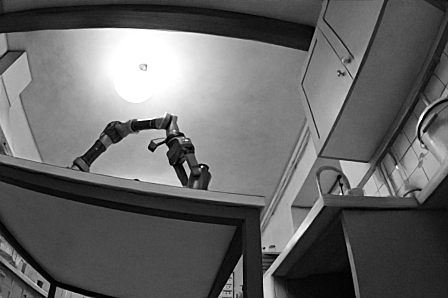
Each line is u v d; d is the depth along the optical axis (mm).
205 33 1917
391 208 712
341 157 1479
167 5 1863
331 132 1357
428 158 990
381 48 1026
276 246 3022
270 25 1870
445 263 588
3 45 1863
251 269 470
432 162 961
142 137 2781
